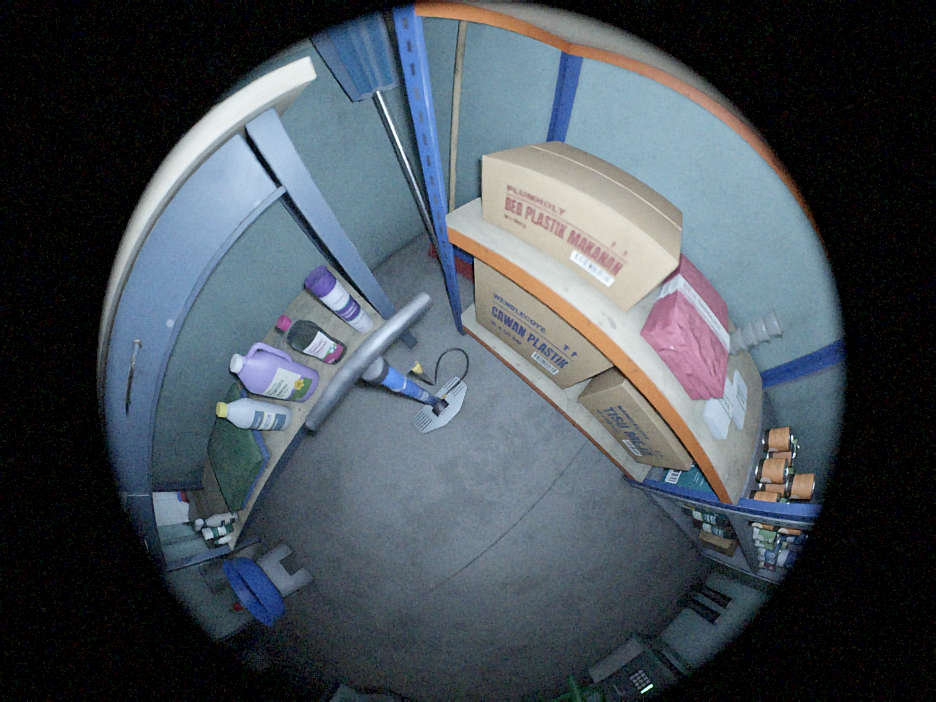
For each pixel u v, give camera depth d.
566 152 0.222
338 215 0.582
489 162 0.209
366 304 0.613
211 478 0.435
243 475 0.384
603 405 0.542
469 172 0.584
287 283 0.604
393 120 0.246
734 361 0.248
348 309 0.464
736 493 0.167
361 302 0.616
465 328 0.753
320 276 0.345
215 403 0.501
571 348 0.453
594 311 0.277
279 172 0.113
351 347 0.575
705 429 0.219
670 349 0.226
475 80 0.198
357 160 0.441
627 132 0.169
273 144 0.072
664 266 0.166
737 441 0.201
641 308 0.279
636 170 0.241
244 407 0.336
